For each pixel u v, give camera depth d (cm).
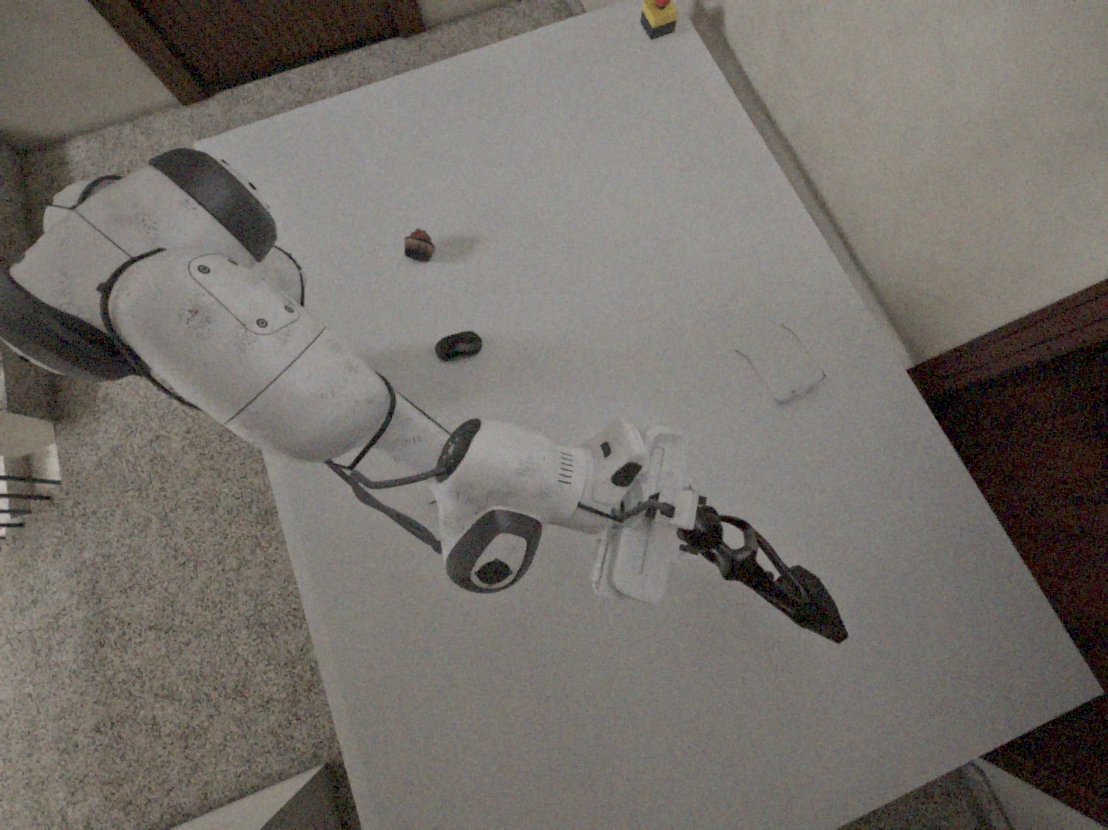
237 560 162.9
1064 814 115.7
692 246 111.0
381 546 95.7
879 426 100.6
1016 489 122.9
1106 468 101.5
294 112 121.0
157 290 31.7
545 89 122.0
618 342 105.5
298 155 117.9
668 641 91.1
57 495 185.5
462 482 43.9
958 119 82.2
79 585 161.4
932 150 88.3
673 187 114.8
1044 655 89.9
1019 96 72.9
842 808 84.4
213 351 33.1
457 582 47.9
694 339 105.6
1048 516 117.4
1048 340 80.8
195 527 165.6
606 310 107.4
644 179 115.4
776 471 98.5
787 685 89.1
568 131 118.9
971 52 76.8
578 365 104.4
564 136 118.6
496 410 102.1
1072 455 107.0
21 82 181.6
